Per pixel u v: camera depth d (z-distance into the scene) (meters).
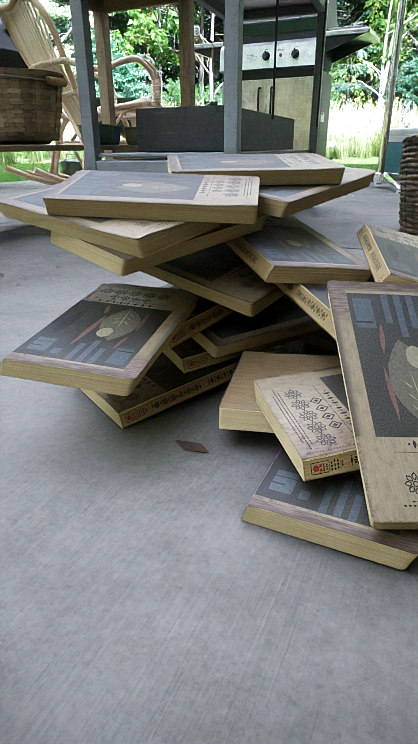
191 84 1.961
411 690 0.231
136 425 0.455
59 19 28.701
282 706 0.225
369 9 22.543
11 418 0.468
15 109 1.392
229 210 0.400
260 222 0.489
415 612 0.270
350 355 0.340
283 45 3.274
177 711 0.224
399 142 3.491
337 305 0.360
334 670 0.241
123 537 0.324
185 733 0.215
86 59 1.096
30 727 0.218
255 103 3.507
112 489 0.370
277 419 0.360
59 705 0.227
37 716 0.222
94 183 0.451
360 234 0.544
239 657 0.247
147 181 0.460
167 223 0.408
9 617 0.269
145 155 1.146
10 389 0.525
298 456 0.327
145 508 0.350
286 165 0.524
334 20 3.459
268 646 0.252
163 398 0.469
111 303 0.472
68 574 0.296
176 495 0.363
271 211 0.479
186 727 0.218
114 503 0.355
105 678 0.238
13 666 0.244
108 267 0.404
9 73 1.343
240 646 0.253
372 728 0.216
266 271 0.427
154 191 0.430
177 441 0.427
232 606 0.275
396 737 0.213
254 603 0.276
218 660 0.246
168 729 0.217
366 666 0.242
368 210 1.947
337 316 0.355
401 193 1.295
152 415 0.464
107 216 0.417
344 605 0.275
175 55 20.810
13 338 0.666
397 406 0.323
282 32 3.285
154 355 0.389
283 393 0.390
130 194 0.421
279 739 0.213
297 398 0.383
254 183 0.458
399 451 0.307
